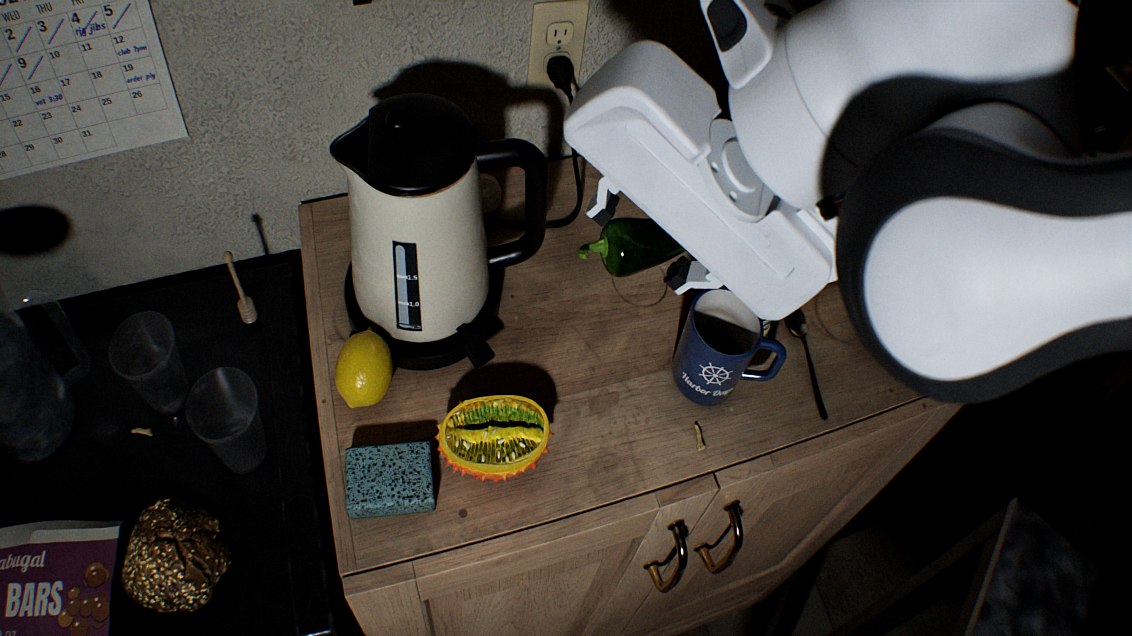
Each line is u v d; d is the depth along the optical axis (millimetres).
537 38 814
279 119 784
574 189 934
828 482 886
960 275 232
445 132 643
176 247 866
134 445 735
